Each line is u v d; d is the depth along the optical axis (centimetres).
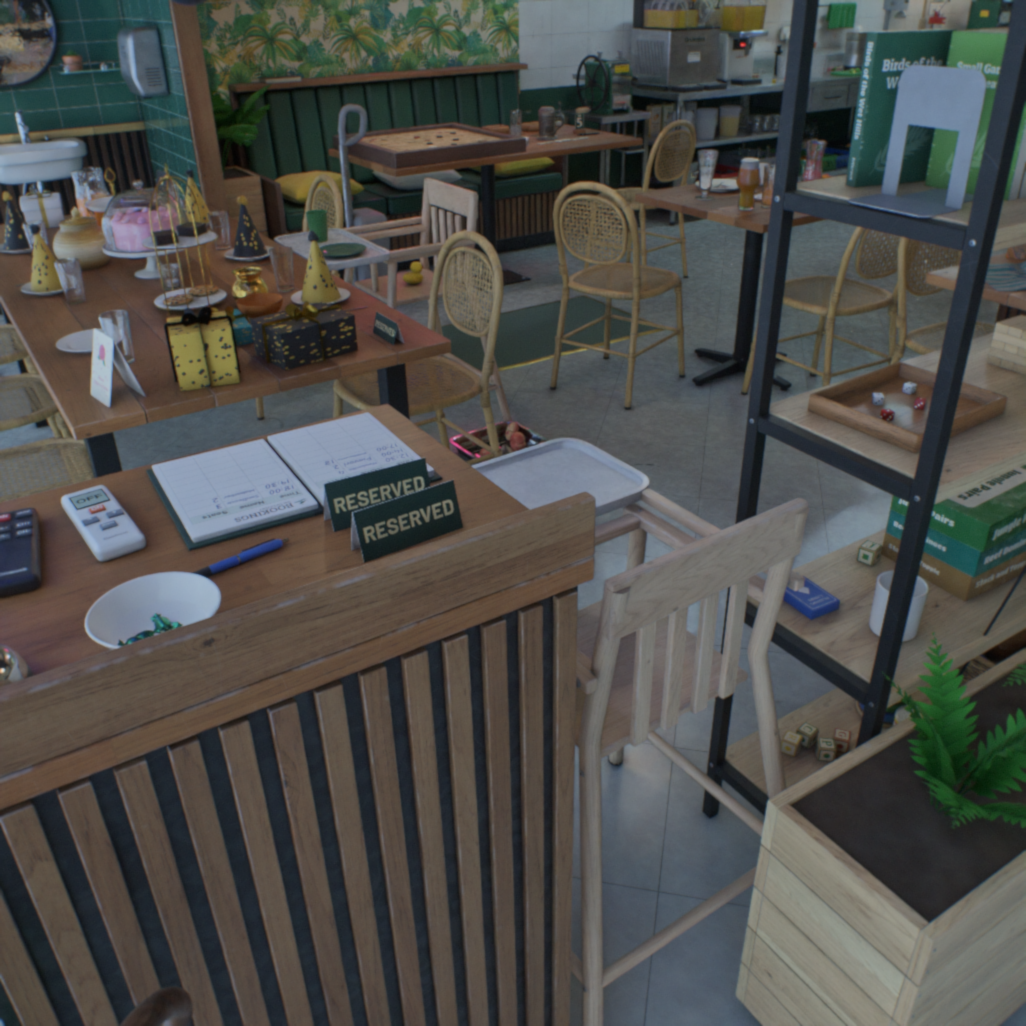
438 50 580.5
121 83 493.5
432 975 113.4
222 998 95.7
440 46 580.1
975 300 115.3
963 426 143.4
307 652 82.2
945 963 122.4
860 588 173.0
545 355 435.8
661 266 564.4
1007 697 155.5
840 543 289.9
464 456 347.4
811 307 347.7
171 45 423.8
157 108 474.9
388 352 228.8
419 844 101.9
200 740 81.1
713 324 470.5
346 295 264.8
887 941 122.8
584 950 143.1
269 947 96.4
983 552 163.4
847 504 310.8
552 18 612.3
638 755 213.4
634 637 160.1
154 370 221.7
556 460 179.4
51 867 77.0
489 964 119.5
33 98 475.1
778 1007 149.2
